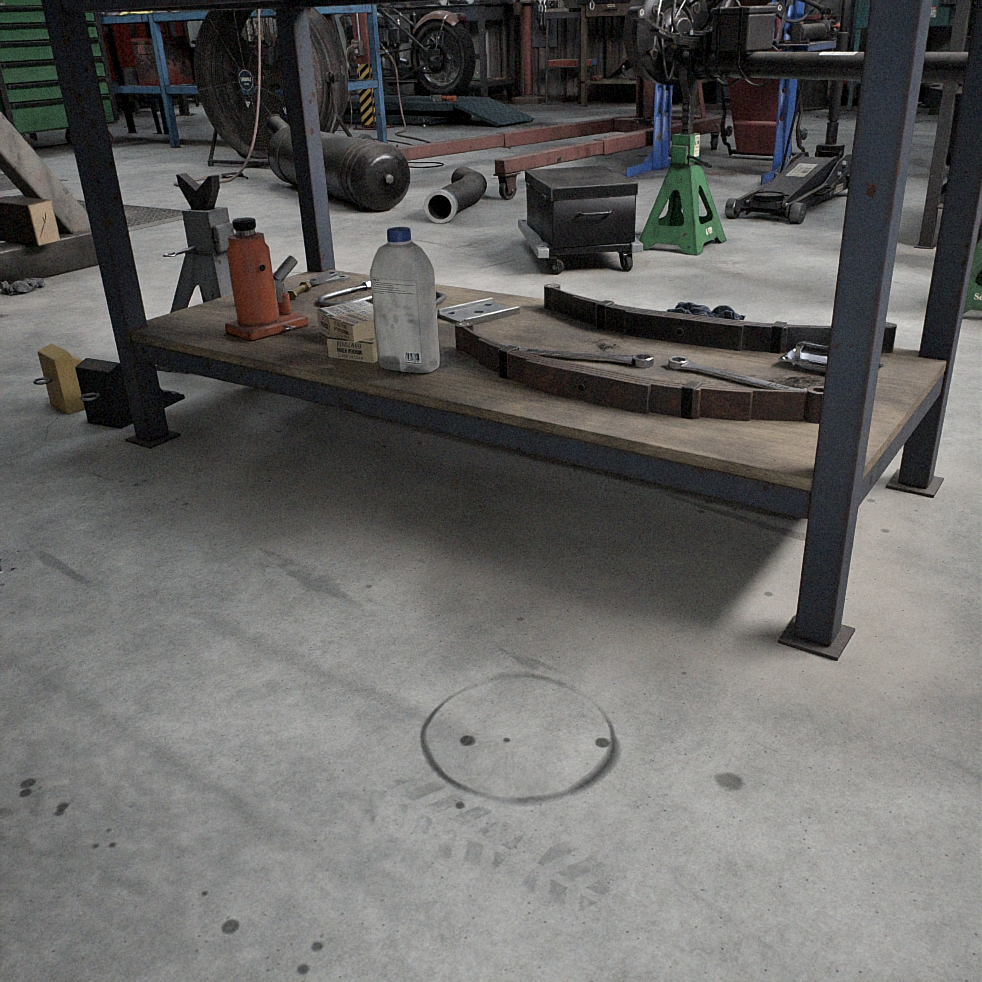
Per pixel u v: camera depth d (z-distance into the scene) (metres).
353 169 4.217
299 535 1.620
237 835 1.022
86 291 3.216
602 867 0.967
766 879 0.946
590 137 6.730
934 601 1.374
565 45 9.397
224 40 5.771
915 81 0.984
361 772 1.102
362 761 1.118
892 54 0.967
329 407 2.158
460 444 1.943
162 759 1.133
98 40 6.950
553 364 1.492
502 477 1.796
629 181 3.094
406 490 1.761
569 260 3.370
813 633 1.278
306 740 1.155
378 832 1.019
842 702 1.182
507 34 9.837
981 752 1.095
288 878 0.968
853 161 1.026
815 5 4.471
